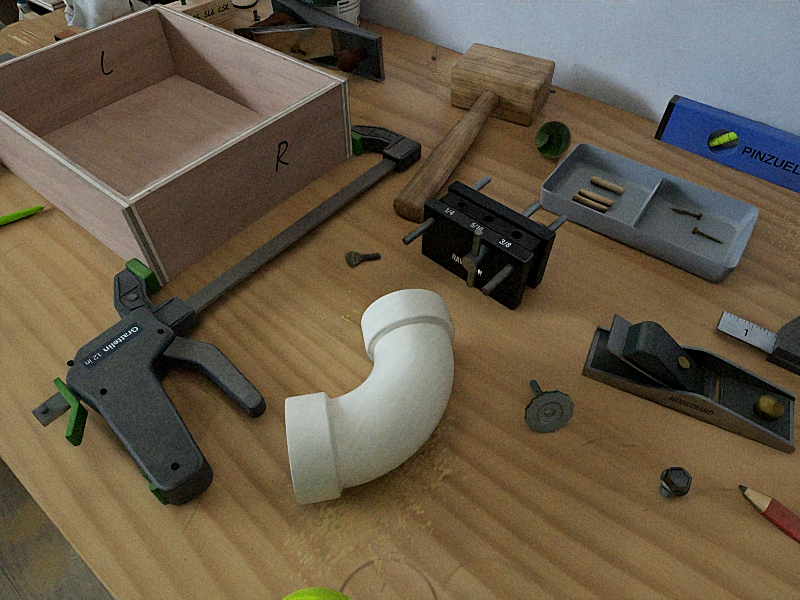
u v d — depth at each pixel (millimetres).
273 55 598
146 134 651
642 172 587
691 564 342
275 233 545
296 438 324
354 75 763
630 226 516
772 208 579
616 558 345
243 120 673
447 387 374
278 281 502
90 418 407
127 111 686
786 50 561
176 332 441
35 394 420
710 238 536
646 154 642
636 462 388
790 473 383
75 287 495
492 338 461
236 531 354
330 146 594
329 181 602
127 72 698
